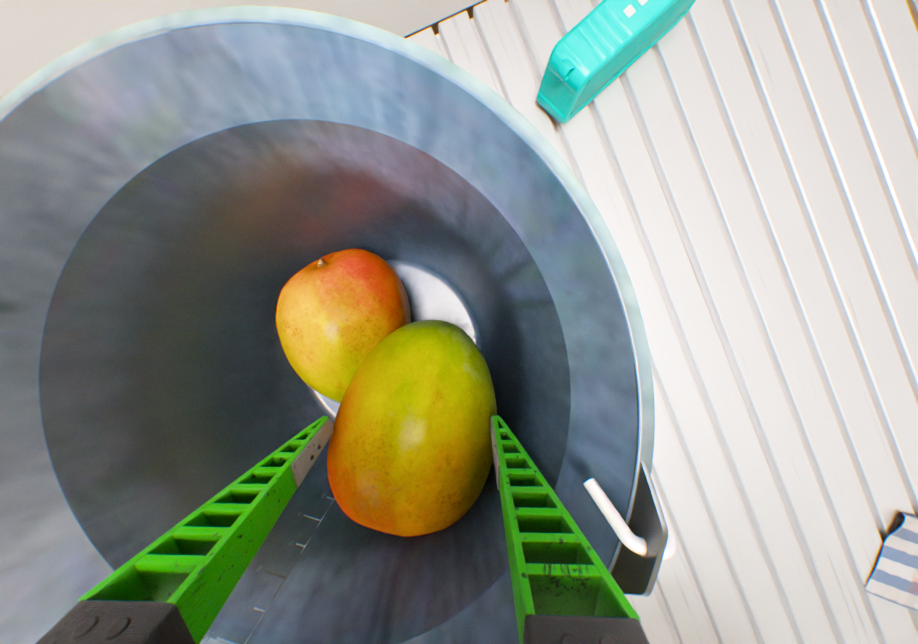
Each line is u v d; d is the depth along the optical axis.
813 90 0.319
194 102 0.131
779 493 0.348
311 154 0.166
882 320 0.325
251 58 0.118
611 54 0.261
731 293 0.330
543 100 0.314
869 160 0.319
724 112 0.327
